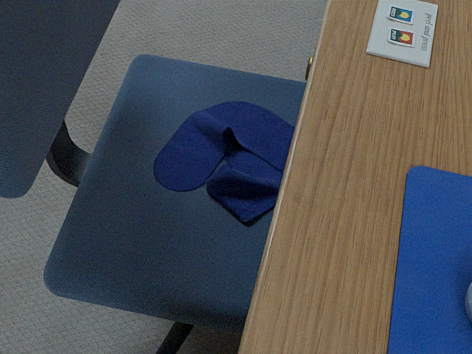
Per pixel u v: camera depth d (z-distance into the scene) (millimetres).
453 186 536
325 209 521
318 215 517
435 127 580
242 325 803
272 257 492
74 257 831
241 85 1030
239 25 1762
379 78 614
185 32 1734
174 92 1014
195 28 1746
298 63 1685
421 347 450
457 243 503
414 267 488
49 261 834
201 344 1215
